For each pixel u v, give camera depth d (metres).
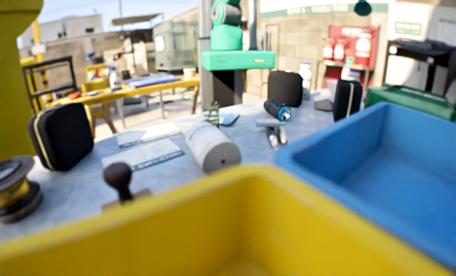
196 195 0.108
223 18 0.800
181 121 0.471
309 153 0.161
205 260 0.126
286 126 0.426
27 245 0.066
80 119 0.304
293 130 0.405
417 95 0.511
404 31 1.376
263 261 0.139
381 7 1.712
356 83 0.390
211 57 0.804
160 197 0.105
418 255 0.058
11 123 0.548
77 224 0.083
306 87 0.618
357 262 0.076
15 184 0.175
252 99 3.714
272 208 0.123
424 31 1.218
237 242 0.138
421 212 0.170
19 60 0.537
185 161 0.306
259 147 0.341
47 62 1.935
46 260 0.070
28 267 0.065
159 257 0.105
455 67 0.657
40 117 0.236
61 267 0.075
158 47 4.228
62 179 0.258
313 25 2.545
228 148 0.246
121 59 7.833
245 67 0.848
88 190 0.238
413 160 0.265
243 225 0.135
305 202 0.100
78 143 0.300
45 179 0.256
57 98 4.214
